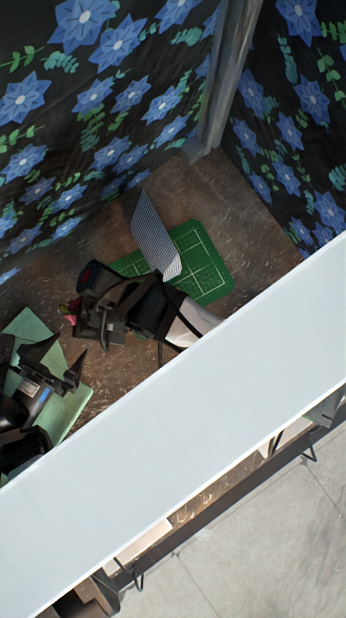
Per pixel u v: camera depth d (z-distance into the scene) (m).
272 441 0.782
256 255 1.109
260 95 0.836
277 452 1.094
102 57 0.626
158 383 0.154
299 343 0.154
